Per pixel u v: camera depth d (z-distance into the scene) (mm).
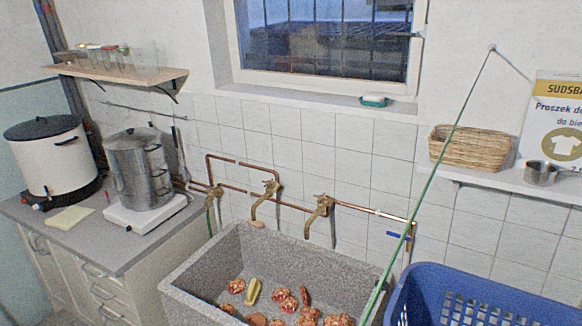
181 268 1609
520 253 1206
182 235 1828
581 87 856
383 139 1295
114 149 1597
